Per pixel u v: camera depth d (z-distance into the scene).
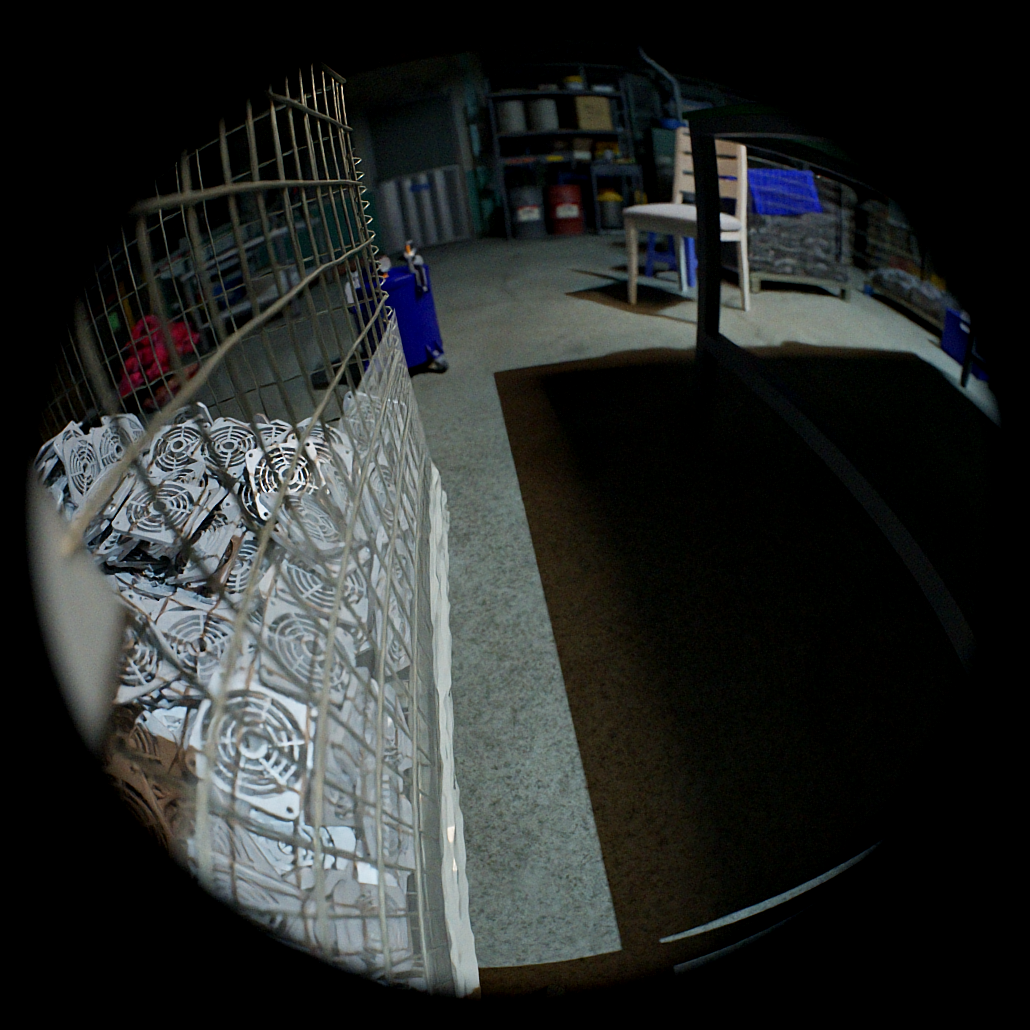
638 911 0.376
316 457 0.580
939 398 1.206
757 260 2.020
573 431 1.185
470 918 0.393
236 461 0.547
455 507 1.012
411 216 4.273
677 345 1.570
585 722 0.616
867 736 0.474
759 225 1.966
